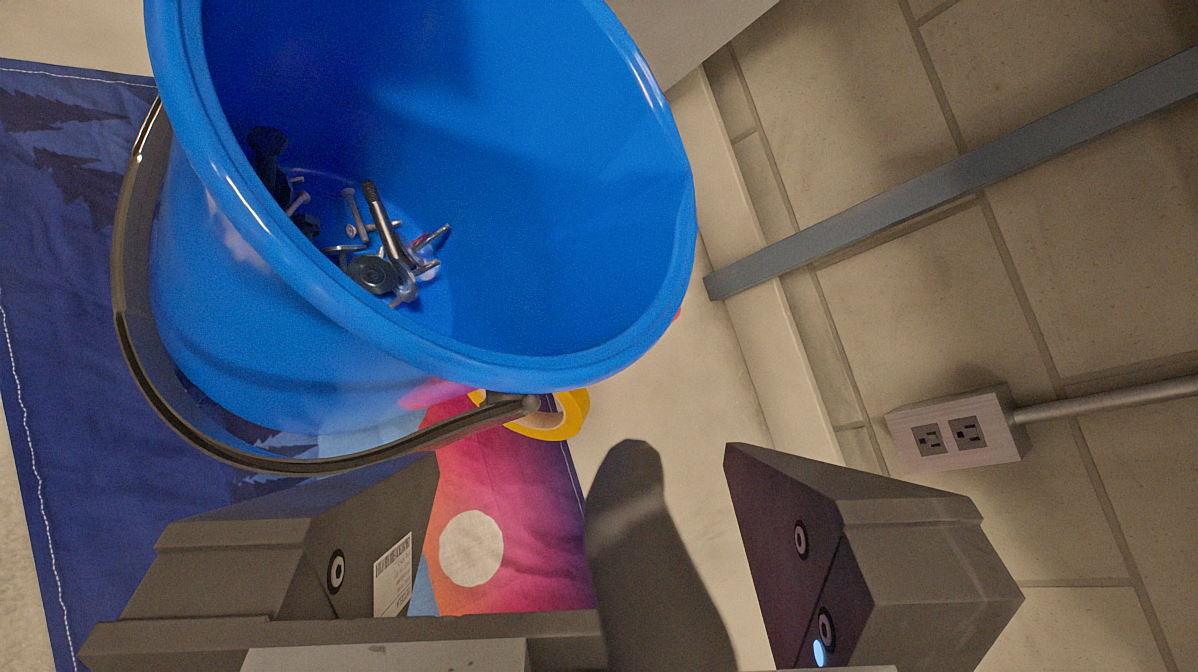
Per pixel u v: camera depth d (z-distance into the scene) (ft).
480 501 1.694
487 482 1.726
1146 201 1.836
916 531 0.360
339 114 1.460
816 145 2.504
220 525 0.356
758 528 0.541
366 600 0.442
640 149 1.300
